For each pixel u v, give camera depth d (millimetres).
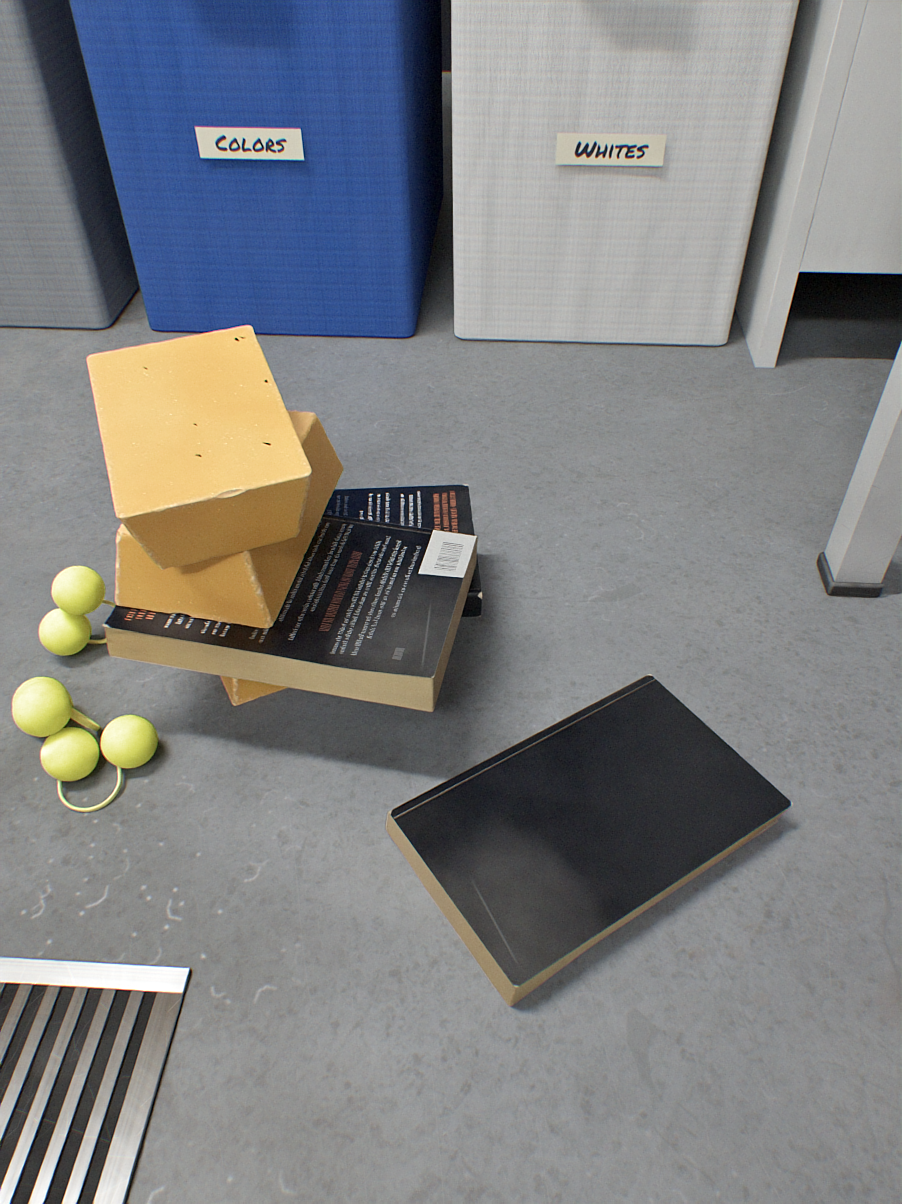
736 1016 421
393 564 517
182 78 750
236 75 745
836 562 618
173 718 551
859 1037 415
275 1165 378
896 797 508
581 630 604
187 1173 376
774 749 532
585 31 710
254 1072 404
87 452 756
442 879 445
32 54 752
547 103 745
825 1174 375
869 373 846
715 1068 405
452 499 599
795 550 662
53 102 785
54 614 569
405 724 547
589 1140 384
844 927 453
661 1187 372
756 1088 399
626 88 734
